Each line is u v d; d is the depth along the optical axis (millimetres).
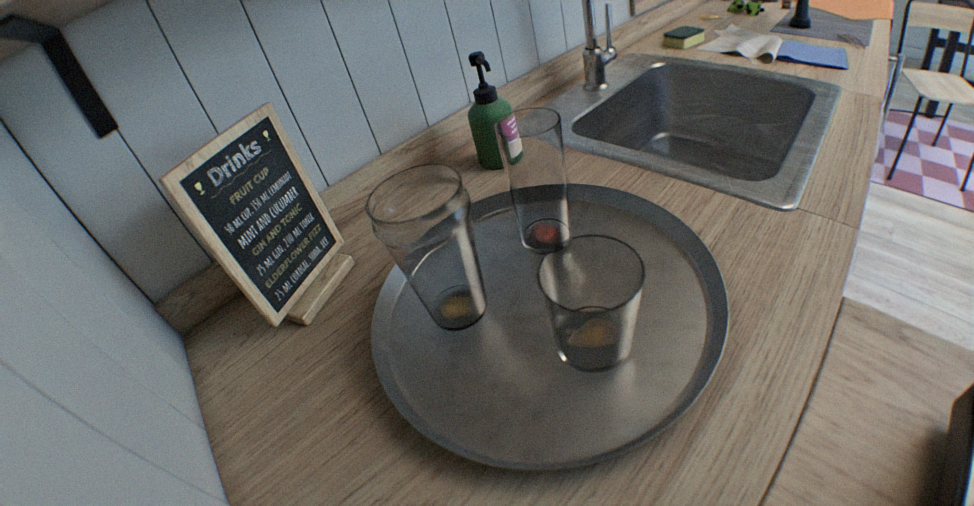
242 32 422
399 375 365
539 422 301
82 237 350
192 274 475
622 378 312
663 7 1019
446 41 623
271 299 421
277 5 437
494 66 709
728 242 395
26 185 280
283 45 461
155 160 404
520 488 265
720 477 234
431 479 283
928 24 1332
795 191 421
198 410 372
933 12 1289
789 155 477
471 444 298
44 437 153
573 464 255
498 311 399
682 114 855
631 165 544
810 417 242
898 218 1369
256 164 393
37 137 308
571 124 679
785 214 403
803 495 206
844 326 285
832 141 481
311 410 353
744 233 398
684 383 294
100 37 321
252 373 403
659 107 871
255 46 439
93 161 356
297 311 443
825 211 389
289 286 444
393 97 596
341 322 437
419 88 622
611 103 748
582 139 625
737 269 365
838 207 388
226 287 499
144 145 390
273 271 422
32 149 308
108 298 335
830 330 288
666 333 333
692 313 341
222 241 362
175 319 461
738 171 739
